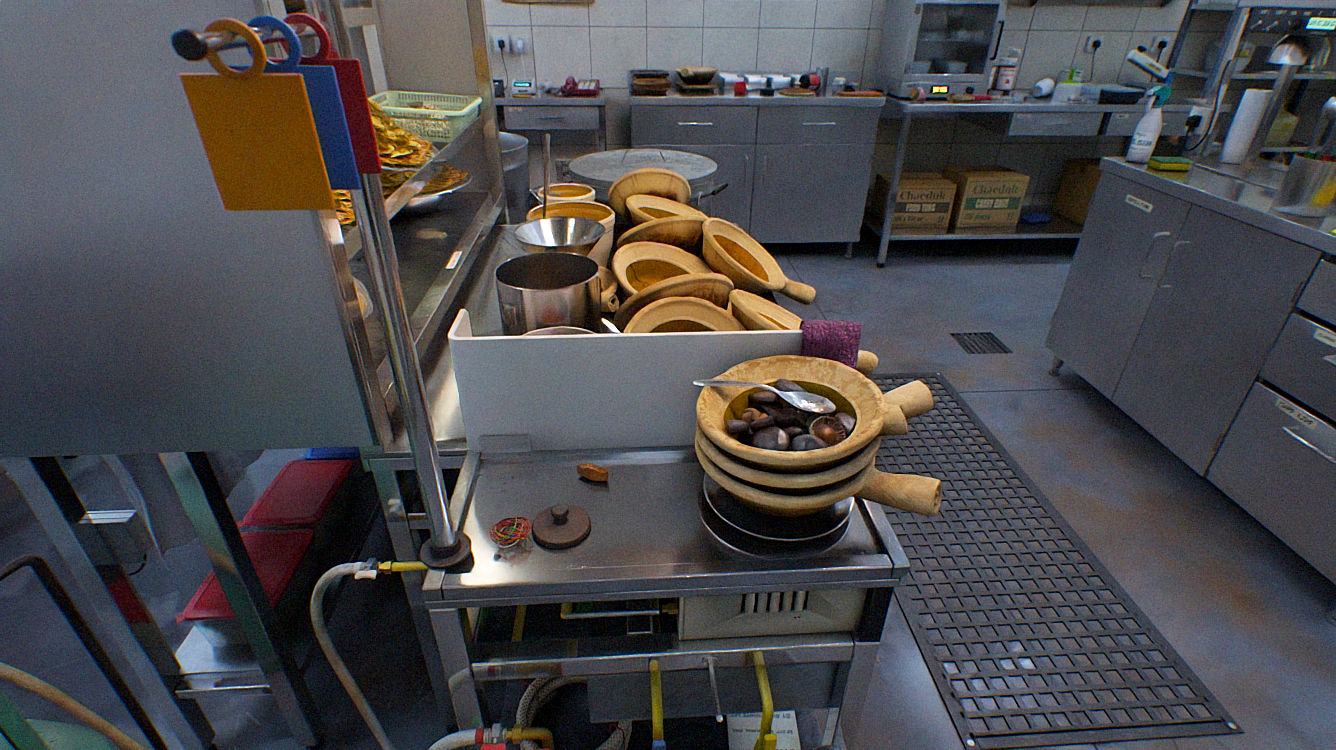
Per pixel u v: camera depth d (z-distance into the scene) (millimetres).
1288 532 1667
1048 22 3636
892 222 3688
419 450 700
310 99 443
